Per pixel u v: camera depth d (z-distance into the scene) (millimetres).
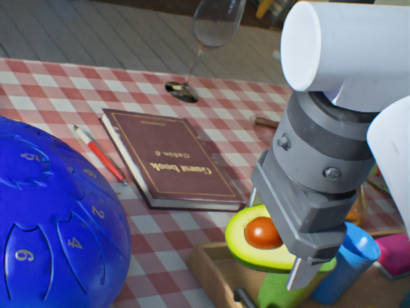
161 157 1119
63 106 1164
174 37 3739
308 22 522
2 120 776
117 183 1051
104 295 701
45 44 3049
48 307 648
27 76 1193
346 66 520
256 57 4018
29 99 1137
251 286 977
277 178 669
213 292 921
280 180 664
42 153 741
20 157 713
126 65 3219
